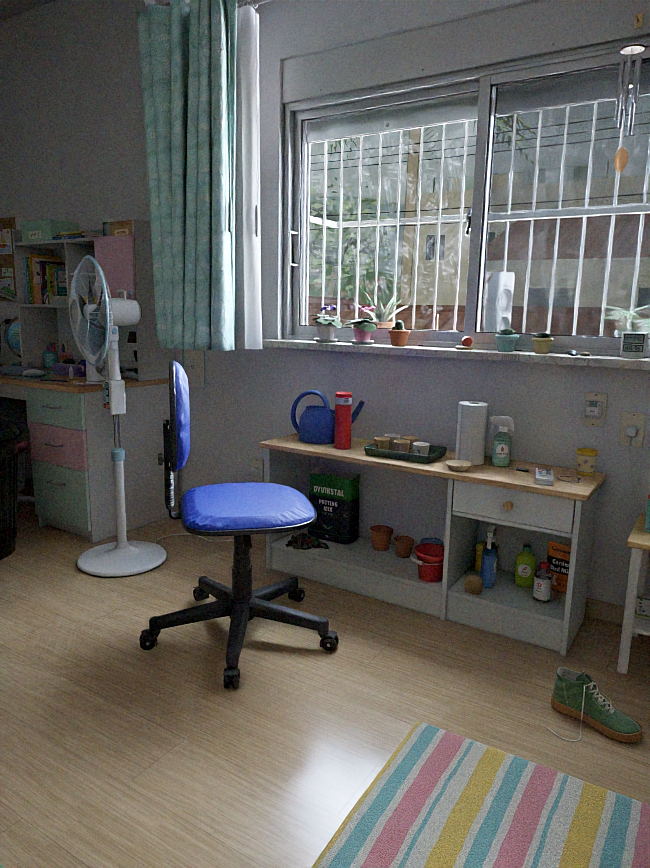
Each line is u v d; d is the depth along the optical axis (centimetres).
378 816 140.0
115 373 260.7
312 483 273.2
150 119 261.0
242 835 134.8
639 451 218.5
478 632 222.6
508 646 213.6
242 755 159.0
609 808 143.7
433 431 258.7
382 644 213.2
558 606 217.6
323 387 284.1
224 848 131.5
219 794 146.1
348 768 155.2
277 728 169.5
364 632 221.0
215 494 211.9
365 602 243.7
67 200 357.0
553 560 230.4
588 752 162.6
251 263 269.4
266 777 151.7
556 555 229.7
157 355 317.4
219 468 326.1
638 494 220.8
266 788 148.2
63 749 159.8
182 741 163.6
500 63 226.6
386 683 191.0
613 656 208.7
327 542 273.0
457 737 166.7
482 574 231.1
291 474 277.6
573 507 199.0
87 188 346.7
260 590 223.4
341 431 249.5
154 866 126.9
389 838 134.3
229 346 267.7
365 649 209.9
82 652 204.6
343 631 221.3
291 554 265.9
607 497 226.4
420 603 236.1
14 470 277.5
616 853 131.5
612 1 203.9
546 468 226.9
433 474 221.2
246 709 177.2
